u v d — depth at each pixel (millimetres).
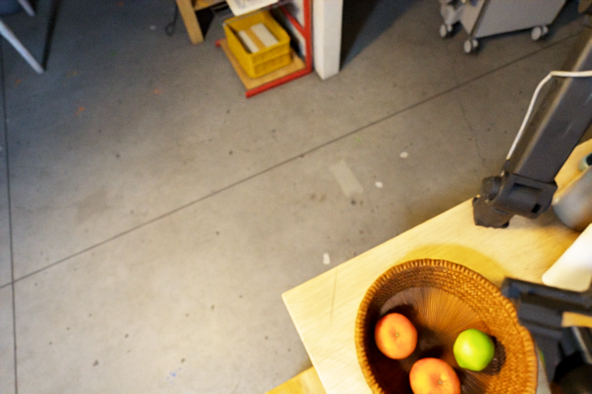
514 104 1672
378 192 1498
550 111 432
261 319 1279
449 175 1509
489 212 569
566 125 432
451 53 1884
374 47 1961
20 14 2447
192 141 1732
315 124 1717
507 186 489
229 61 2008
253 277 1360
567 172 644
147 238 1485
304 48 1924
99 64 2101
